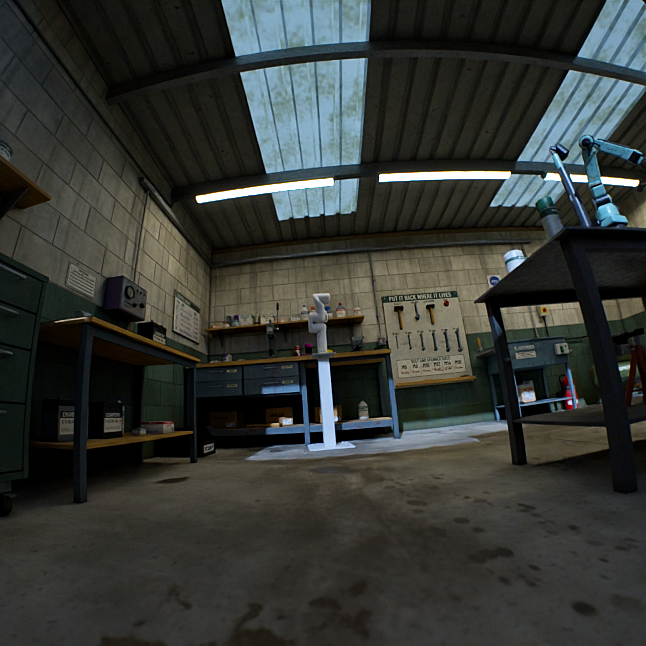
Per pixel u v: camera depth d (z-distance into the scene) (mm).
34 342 956
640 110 2025
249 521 888
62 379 1525
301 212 3611
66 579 471
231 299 3993
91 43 1556
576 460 1082
